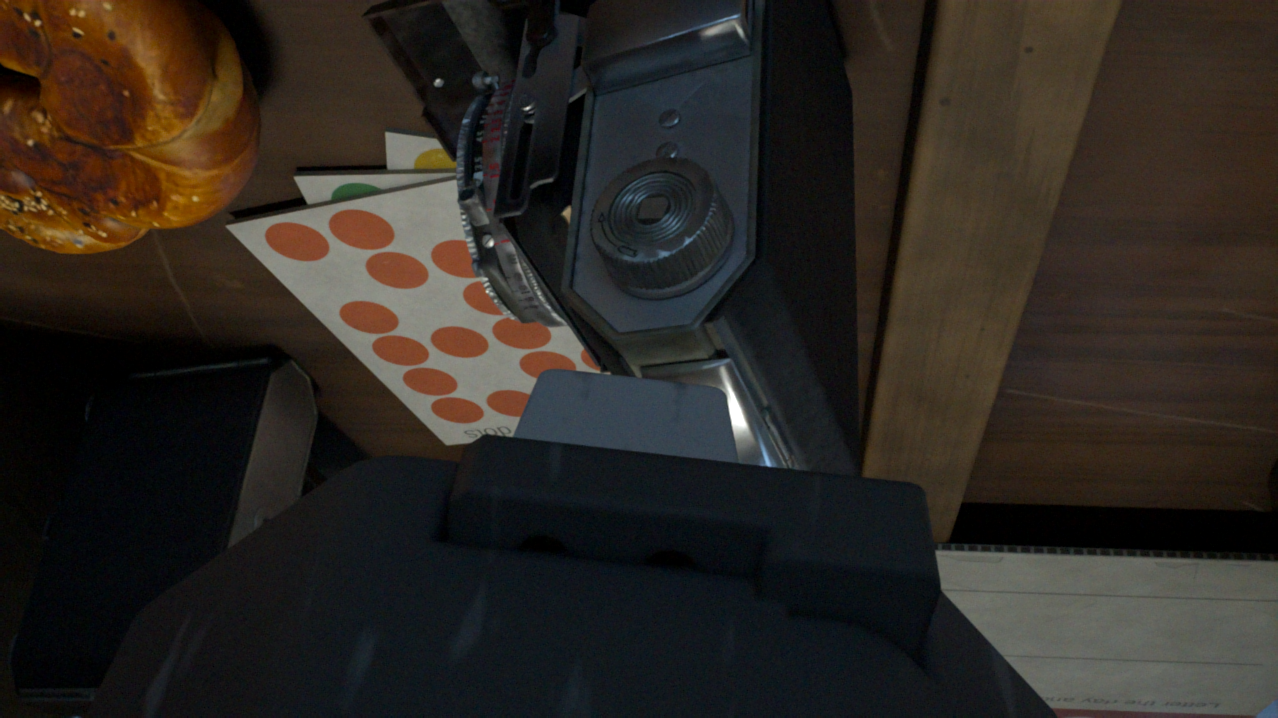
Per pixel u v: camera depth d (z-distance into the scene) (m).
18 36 0.265
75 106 0.281
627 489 0.058
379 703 0.051
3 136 0.293
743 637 0.056
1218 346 0.392
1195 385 0.412
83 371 0.463
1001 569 0.495
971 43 0.268
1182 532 0.508
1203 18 0.281
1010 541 0.527
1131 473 0.468
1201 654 0.561
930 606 0.057
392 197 0.351
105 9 0.256
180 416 0.429
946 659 0.062
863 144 0.326
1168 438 0.443
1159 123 0.310
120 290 0.413
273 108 0.331
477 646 0.054
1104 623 0.537
